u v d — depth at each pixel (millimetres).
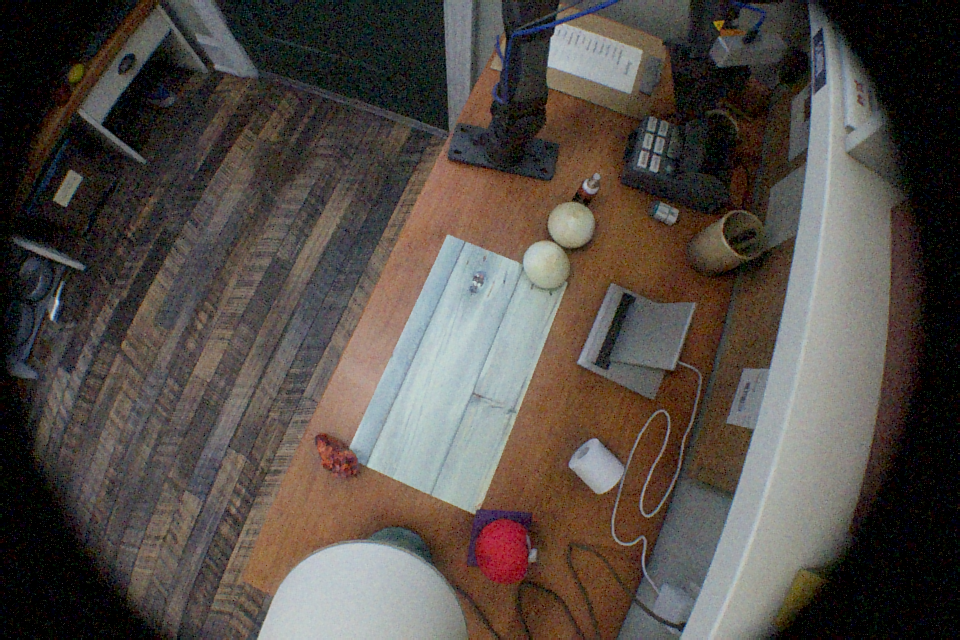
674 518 564
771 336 497
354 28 1195
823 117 197
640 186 688
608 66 757
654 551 572
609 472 545
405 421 613
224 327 1406
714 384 587
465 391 624
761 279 566
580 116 735
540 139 723
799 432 154
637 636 505
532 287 661
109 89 1251
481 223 686
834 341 163
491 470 598
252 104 1613
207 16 1316
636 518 584
